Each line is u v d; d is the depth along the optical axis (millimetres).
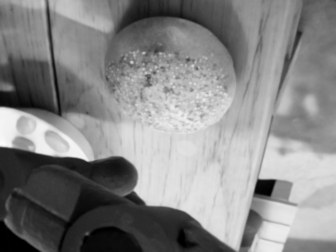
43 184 97
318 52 1076
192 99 245
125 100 260
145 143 323
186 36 238
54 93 324
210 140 302
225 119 288
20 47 307
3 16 296
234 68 264
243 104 277
